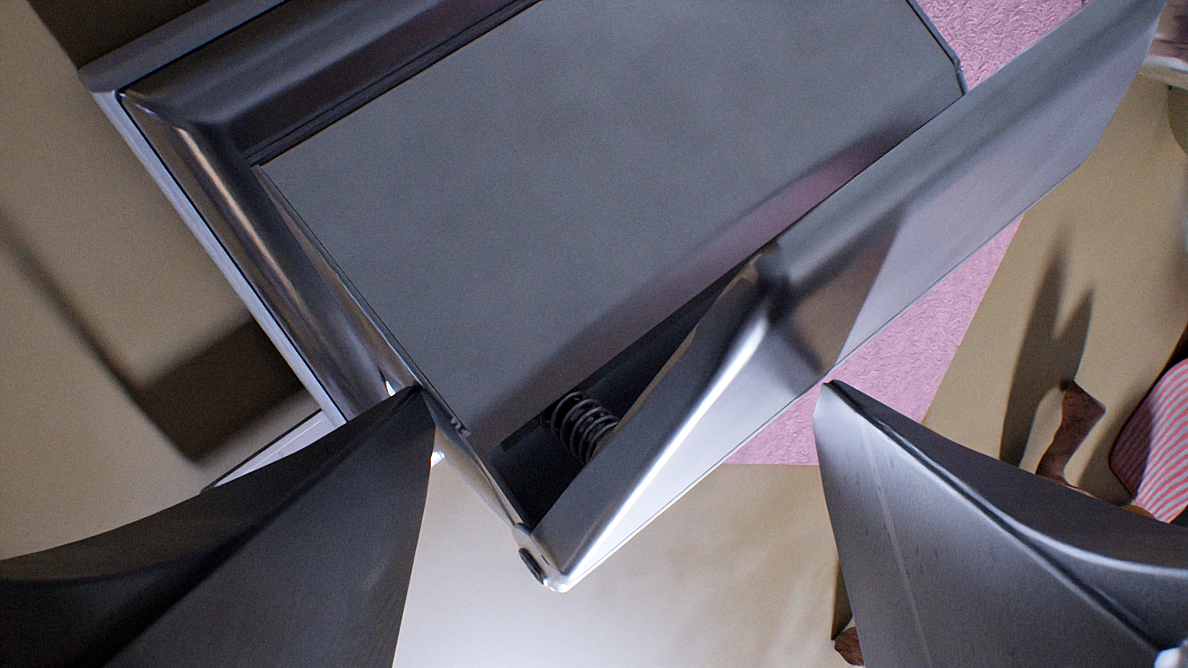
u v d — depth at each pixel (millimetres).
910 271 123
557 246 147
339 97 145
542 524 124
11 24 136
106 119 148
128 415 171
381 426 121
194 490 185
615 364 166
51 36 140
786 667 371
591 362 146
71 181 149
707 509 292
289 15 142
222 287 171
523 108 150
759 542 318
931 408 348
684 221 152
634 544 278
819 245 88
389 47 147
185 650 71
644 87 155
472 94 149
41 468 166
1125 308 411
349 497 108
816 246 88
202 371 176
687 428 102
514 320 143
